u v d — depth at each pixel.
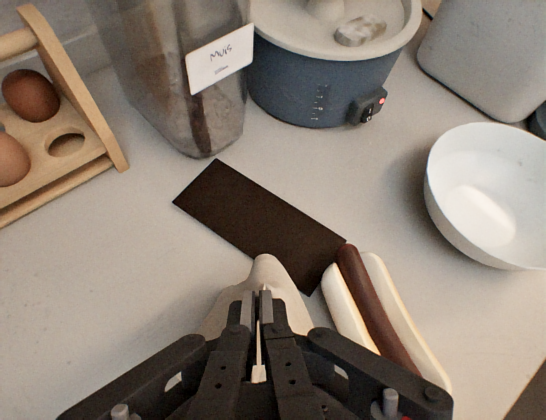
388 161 0.422
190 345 0.142
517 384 0.310
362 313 0.297
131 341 0.307
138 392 0.119
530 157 0.386
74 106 0.359
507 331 0.333
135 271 0.337
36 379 0.288
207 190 0.378
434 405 0.107
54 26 0.410
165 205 0.373
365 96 0.398
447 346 0.322
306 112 0.408
